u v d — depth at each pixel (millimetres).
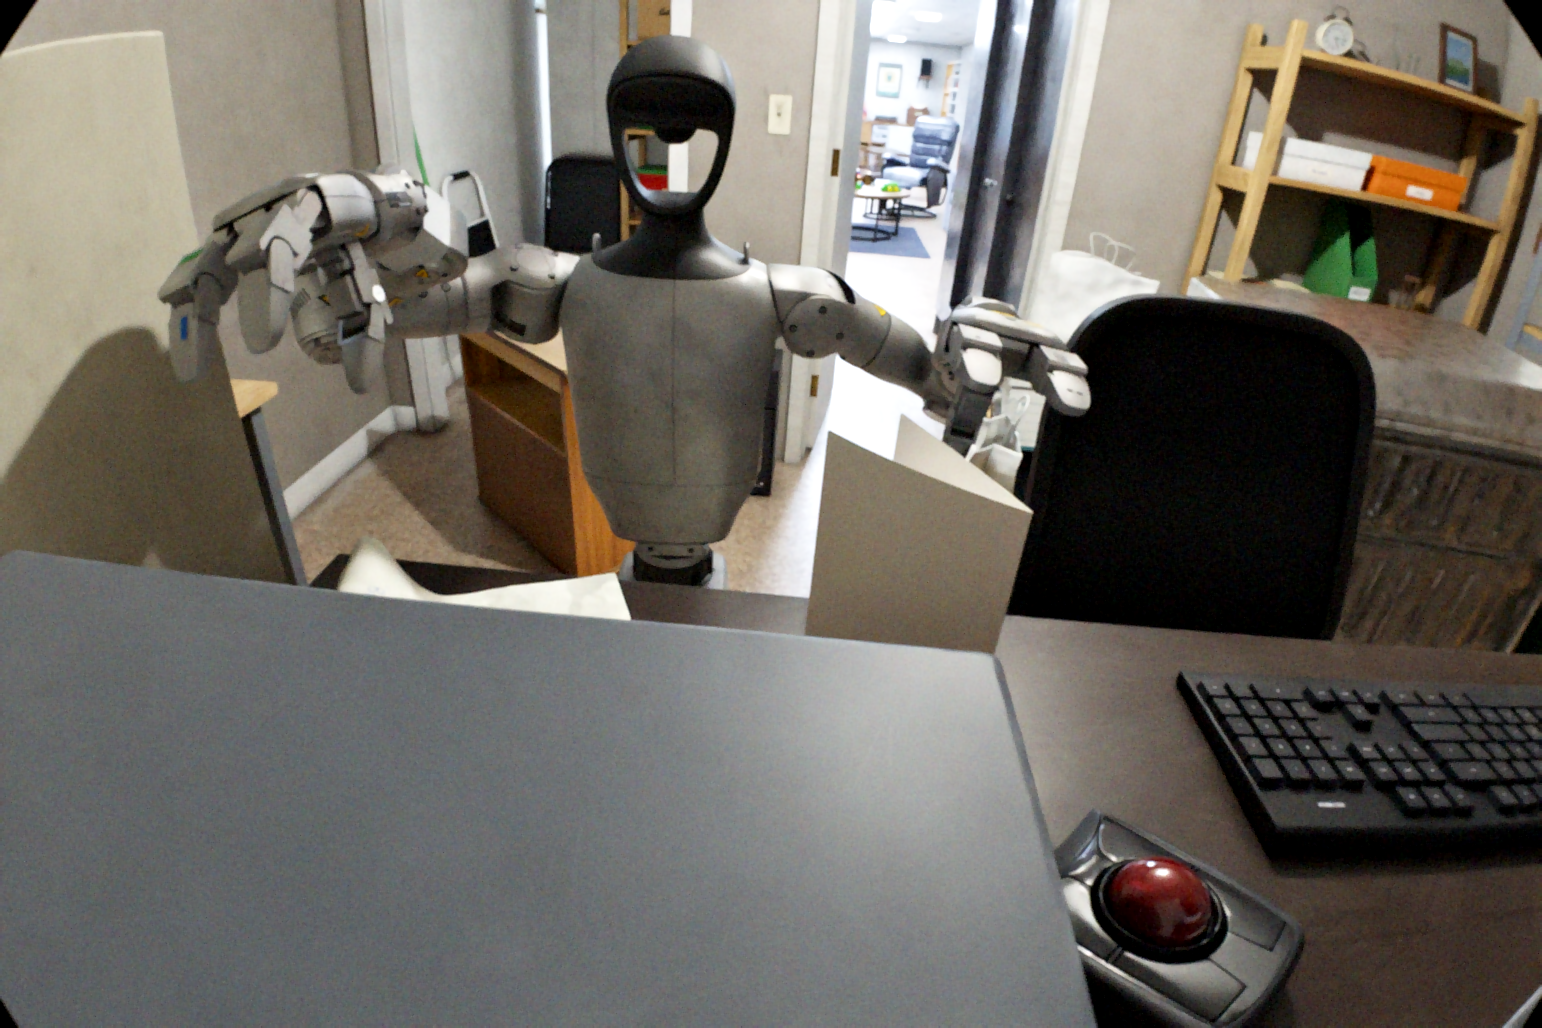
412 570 593
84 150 354
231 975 160
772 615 573
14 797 190
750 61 2291
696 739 237
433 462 2783
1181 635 583
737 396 742
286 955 166
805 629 506
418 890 185
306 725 229
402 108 2460
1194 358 931
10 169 307
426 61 2879
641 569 892
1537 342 1617
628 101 621
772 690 258
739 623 562
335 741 225
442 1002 162
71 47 325
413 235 511
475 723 236
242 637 261
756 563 2342
